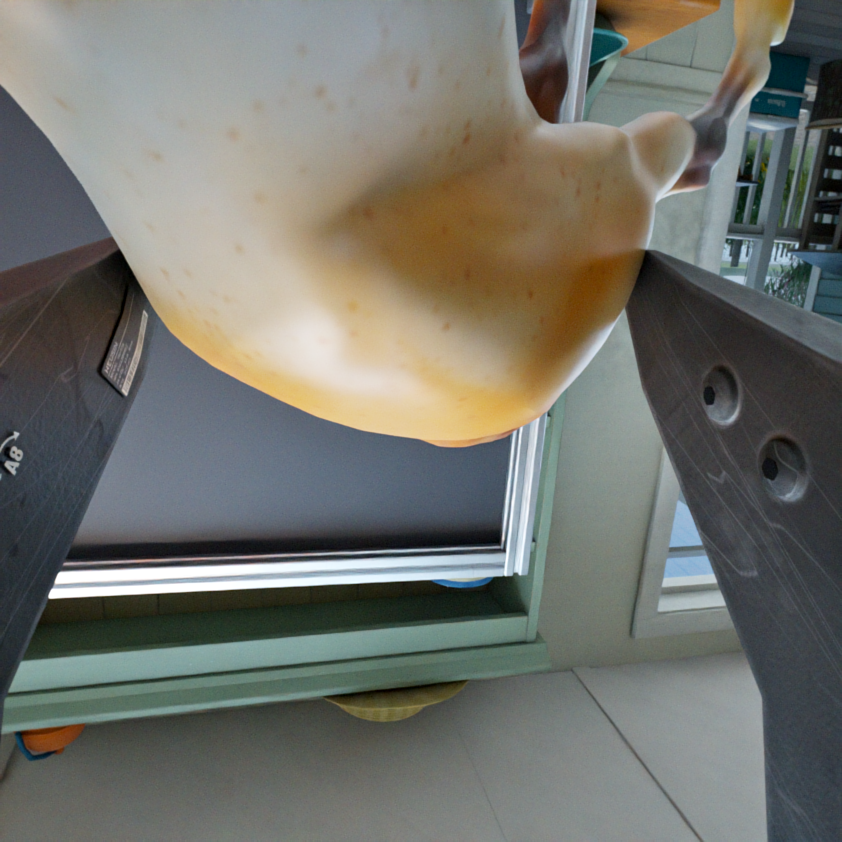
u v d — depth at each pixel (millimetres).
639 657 1598
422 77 53
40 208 601
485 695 1447
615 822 1142
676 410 84
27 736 1045
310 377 67
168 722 1305
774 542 68
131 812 1099
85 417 75
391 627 1125
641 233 89
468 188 63
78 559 696
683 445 83
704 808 1184
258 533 734
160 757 1217
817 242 4453
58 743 1071
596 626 1536
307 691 1074
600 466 1414
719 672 1585
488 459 769
